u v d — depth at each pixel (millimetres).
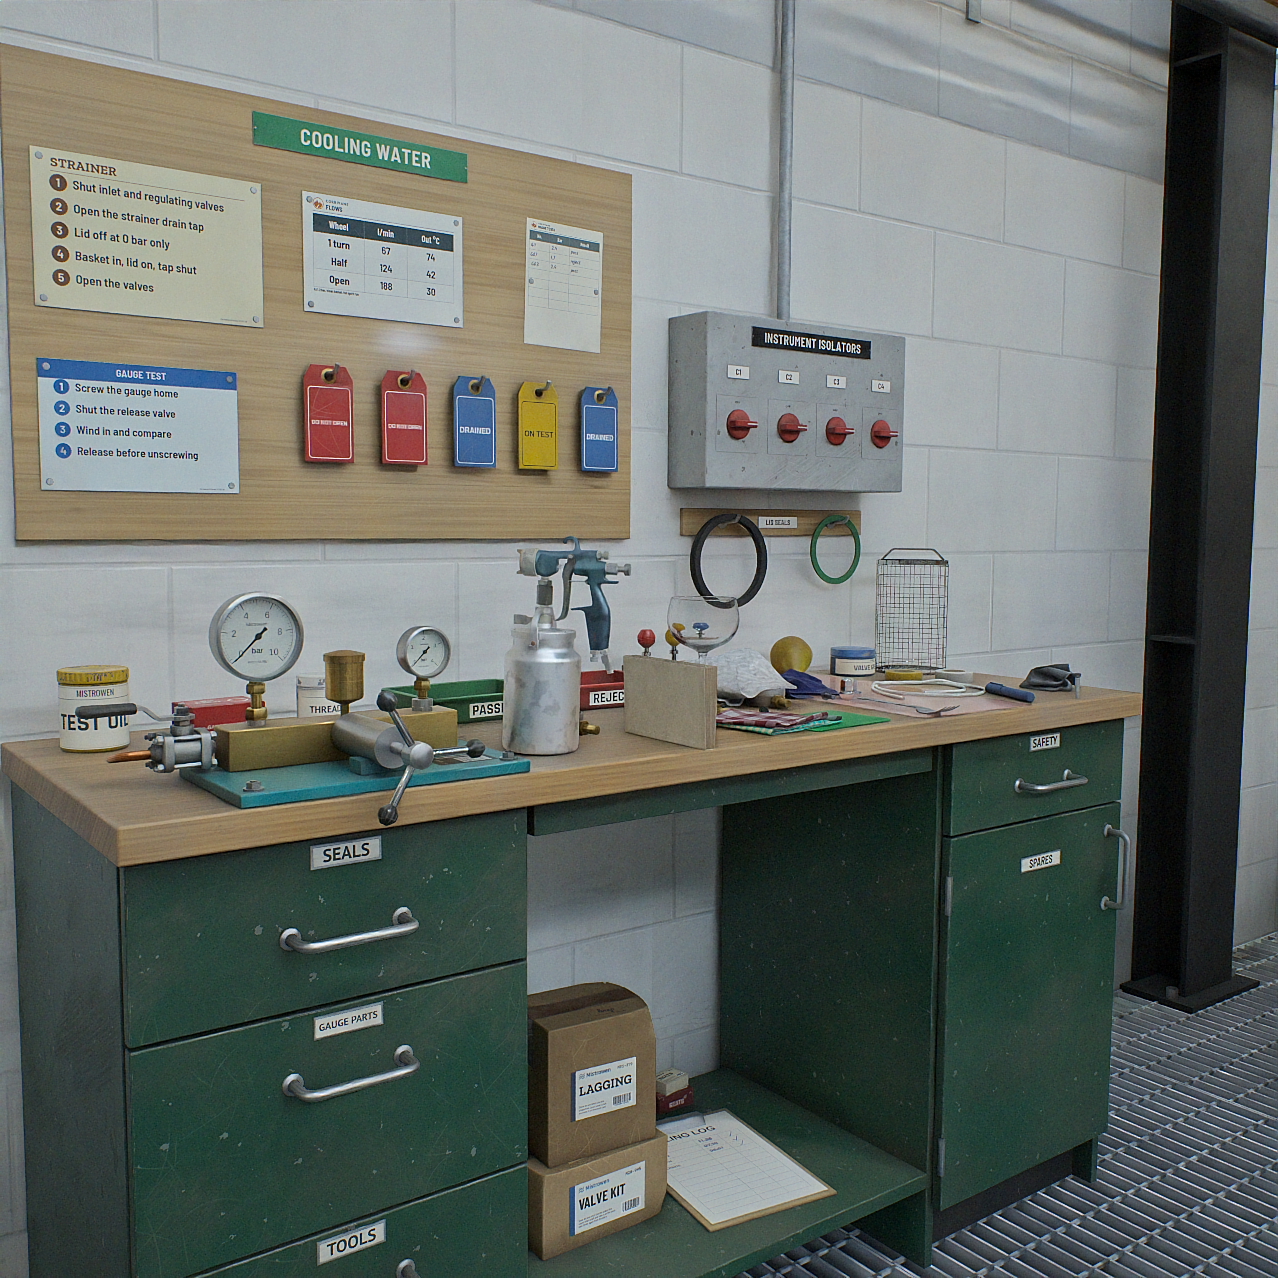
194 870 1270
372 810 1354
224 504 1799
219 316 1774
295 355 1844
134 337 1710
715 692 1621
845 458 2394
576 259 2117
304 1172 1366
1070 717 2089
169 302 1732
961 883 1992
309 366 1842
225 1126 1309
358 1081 1348
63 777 1425
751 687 1996
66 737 1574
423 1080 1444
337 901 1365
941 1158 2011
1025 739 2062
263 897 1315
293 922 1337
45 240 1635
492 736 1716
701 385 2193
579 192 2111
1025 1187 2257
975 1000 2035
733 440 2227
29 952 1605
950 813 1967
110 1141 1314
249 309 1798
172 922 1261
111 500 1708
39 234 1630
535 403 2071
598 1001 1890
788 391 2295
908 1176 2017
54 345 1652
